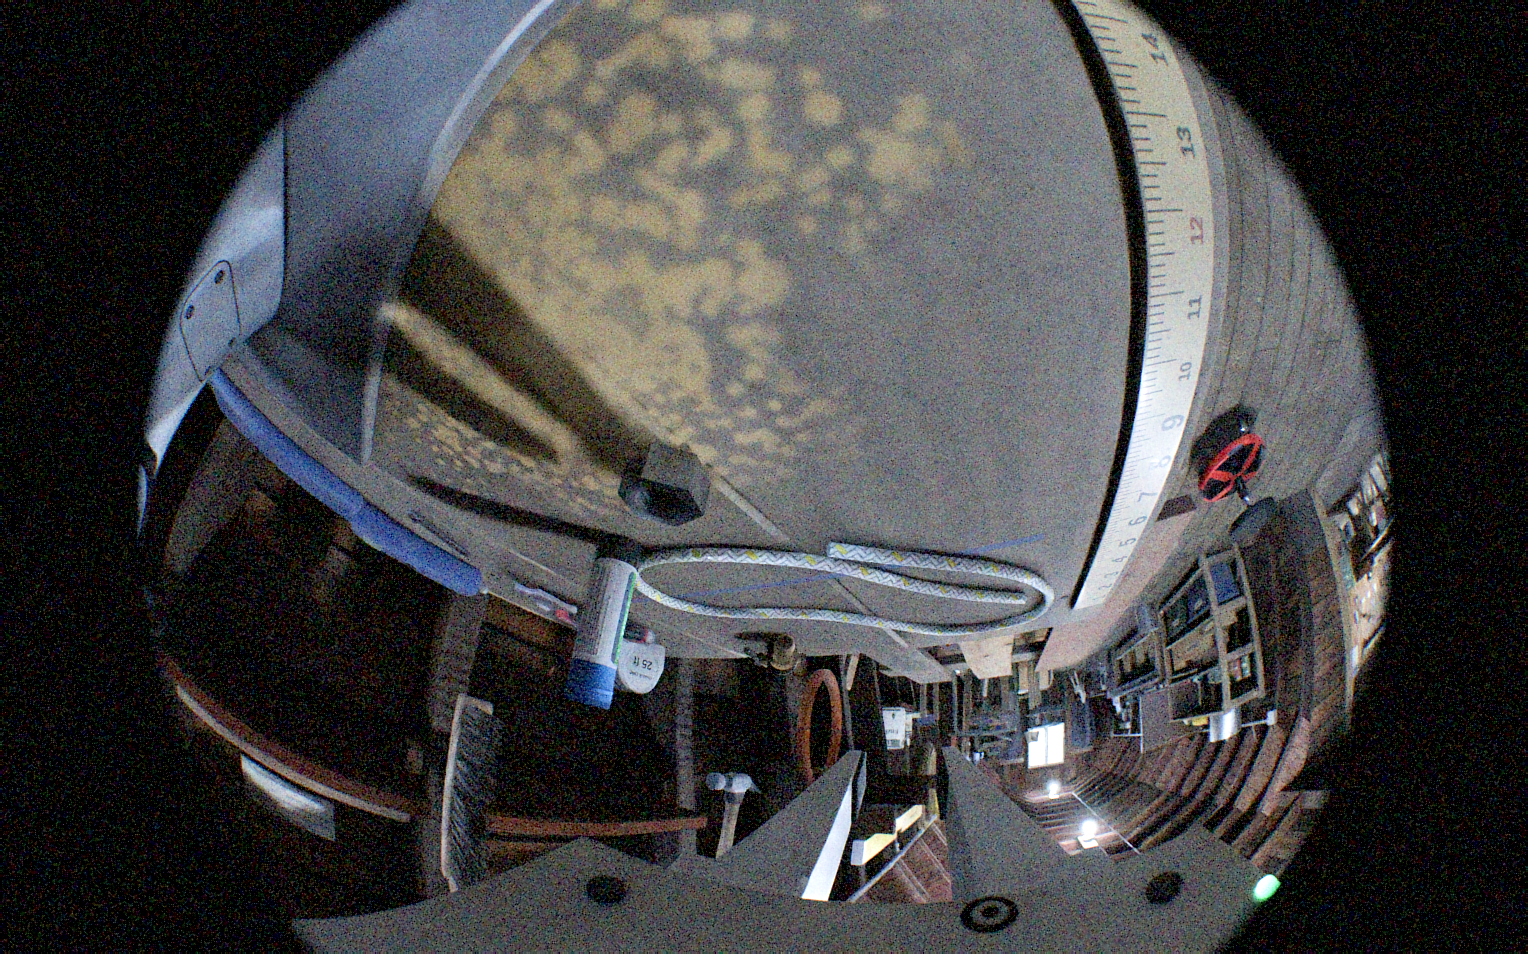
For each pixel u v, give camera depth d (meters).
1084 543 0.173
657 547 0.223
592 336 0.101
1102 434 0.107
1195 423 0.087
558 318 0.095
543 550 0.251
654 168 0.060
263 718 0.087
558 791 0.418
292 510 0.248
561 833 0.300
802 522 0.183
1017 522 0.164
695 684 0.880
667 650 0.514
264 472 0.202
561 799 0.384
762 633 0.369
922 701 1.796
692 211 0.070
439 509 0.217
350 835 0.157
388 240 0.050
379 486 0.197
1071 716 5.543
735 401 0.122
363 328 0.072
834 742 0.938
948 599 0.255
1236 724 1.008
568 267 0.081
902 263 0.076
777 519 0.183
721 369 0.111
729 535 0.201
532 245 0.074
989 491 0.147
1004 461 0.130
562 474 0.166
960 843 0.068
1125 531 0.149
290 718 0.133
